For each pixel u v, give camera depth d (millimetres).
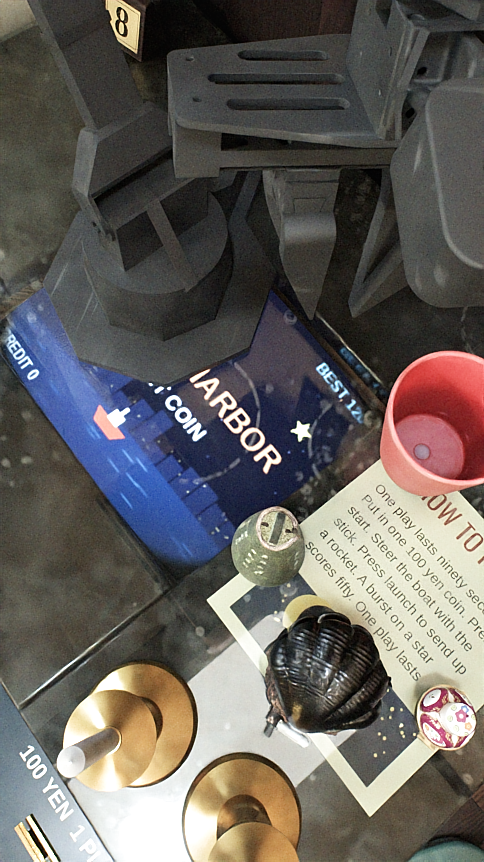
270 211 288
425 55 187
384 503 599
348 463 610
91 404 658
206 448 646
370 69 213
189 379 669
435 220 154
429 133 155
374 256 305
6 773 587
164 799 511
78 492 589
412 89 186
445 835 1068
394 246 281
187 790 514
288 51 239
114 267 567
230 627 556
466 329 664
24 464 596
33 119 728
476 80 158
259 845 359
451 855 1020
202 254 576
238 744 527
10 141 716
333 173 239
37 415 612
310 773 522
